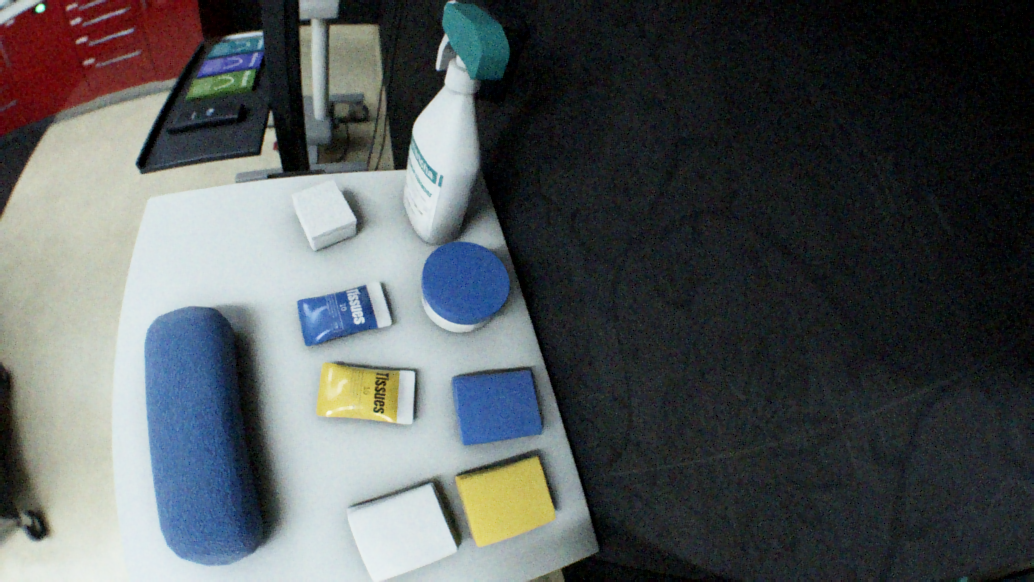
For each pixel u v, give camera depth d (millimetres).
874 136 97
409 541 269
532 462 333
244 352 320
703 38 170
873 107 93
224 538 200
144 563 188
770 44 132
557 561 308
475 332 403
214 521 202
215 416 247
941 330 78
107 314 920
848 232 119
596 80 273
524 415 350
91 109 1247
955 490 59
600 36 255
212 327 276
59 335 797
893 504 89
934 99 64
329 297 354
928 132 71
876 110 92
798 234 145
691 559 215
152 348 244
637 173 251
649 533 262
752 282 176
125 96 1338
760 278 170
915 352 90
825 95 114
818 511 129
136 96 1385
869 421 110
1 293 696
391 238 429
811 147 129
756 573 159
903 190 89
